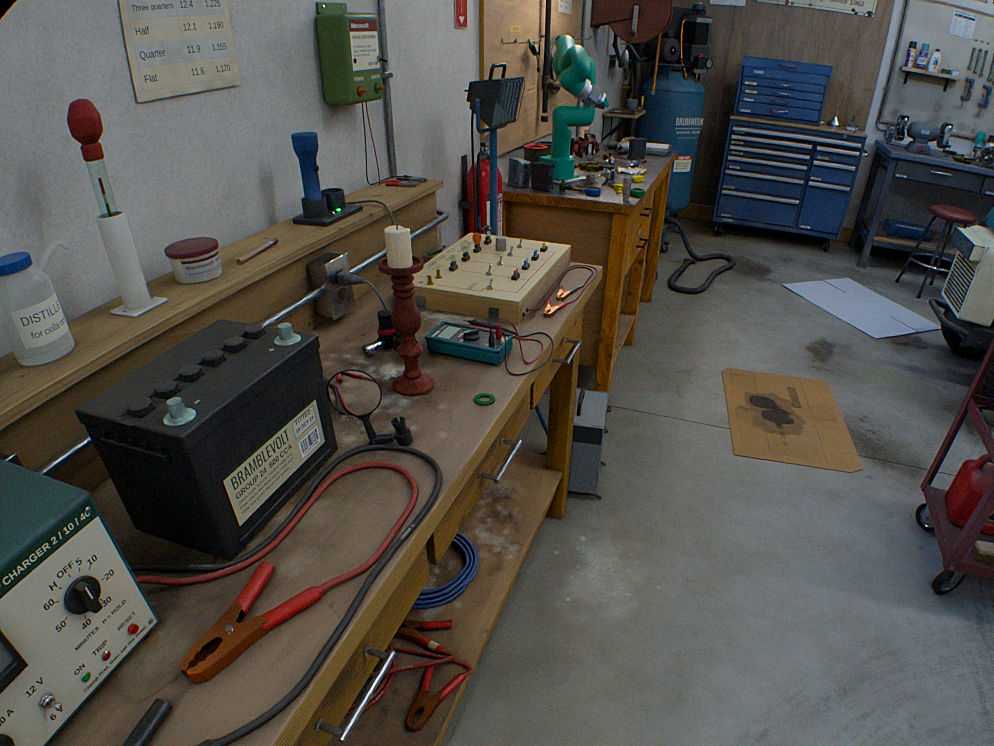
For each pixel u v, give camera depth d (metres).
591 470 2.106
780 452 2.472
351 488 0.840
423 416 0.994
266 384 0.714
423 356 1.167
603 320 2.504
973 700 1.541
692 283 4.050
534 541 2.018
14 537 0.459
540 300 1.412
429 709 1.267
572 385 1.774
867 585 1.891
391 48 1.537
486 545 1.694
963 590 1.873
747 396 2.834
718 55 4.546
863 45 4.162
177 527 0.712
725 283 4.076
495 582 1.585
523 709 1.527
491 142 1.814
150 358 0.874
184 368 0.695
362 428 0.961
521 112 2.509
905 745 1.443
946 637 1.720
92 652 0.542
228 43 1.029
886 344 3.393
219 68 1.027
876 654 1.675
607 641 1.703
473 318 1.318
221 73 1.035
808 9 4.146
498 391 1.067
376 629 0.774
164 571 0.702
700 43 4.153
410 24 1.589
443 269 1.416
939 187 4.555
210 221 1.117
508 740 1.458
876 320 3.662
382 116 1.583
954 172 3.930
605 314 2.485
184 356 0.739
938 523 1.880
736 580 1.902
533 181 2.318
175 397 0.619
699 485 2.287
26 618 0.466
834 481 2.330
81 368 0.742
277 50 1.156
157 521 0.721
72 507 0.497
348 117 1.445
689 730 1.488
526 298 1.311
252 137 1.162
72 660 0.520
